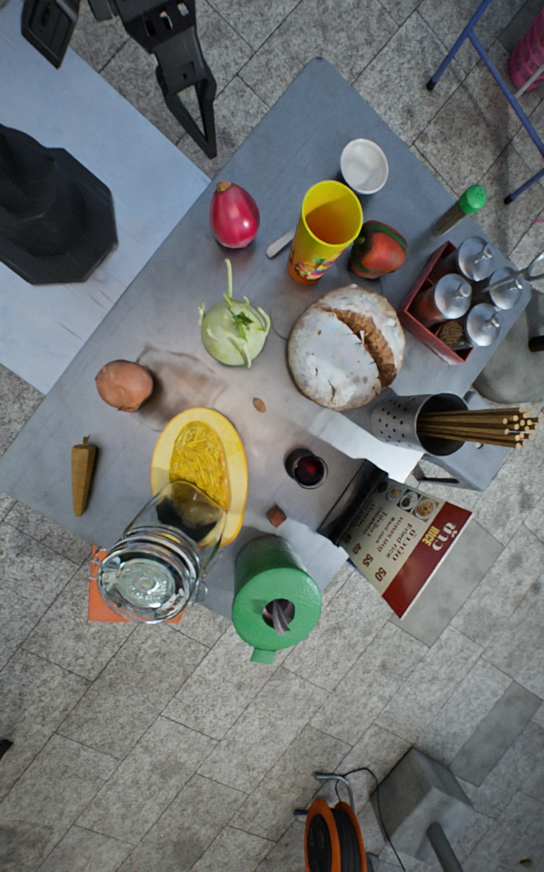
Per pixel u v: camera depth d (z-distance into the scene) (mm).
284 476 480
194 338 433
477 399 784
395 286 479
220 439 375
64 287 427
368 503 465
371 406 494
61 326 432
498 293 420
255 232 388
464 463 800
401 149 456
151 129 424
